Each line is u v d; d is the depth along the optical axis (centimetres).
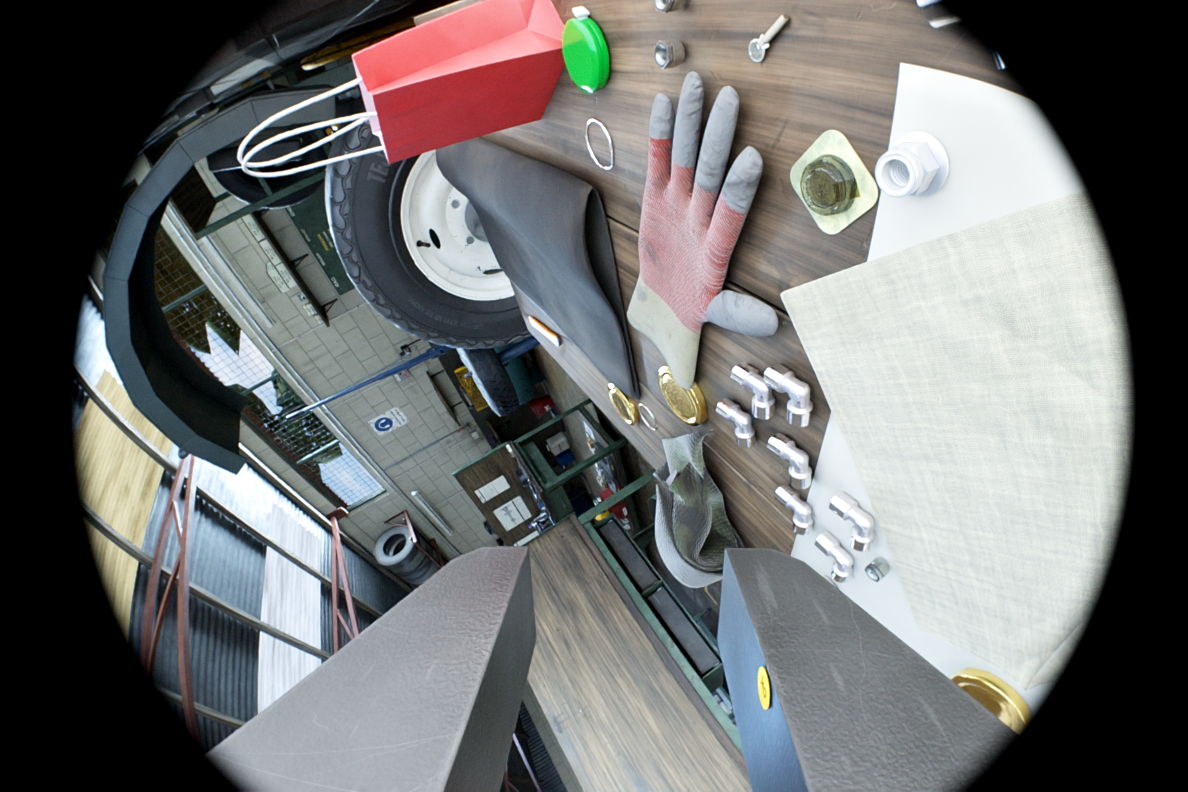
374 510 623.4
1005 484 19.5
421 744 5.3
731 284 31.4
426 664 6.6
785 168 22.2
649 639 183.0
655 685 171.0
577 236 41.5
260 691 343.4
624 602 195.3
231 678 318.0
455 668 6.5
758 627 7.3
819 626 7.2
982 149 13.9
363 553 634.0
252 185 249.8
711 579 50.2
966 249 16.3
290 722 5.4
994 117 12.9
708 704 163.4
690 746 154.4
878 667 6.3
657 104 25.8
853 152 18.4
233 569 381.1
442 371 555.4
